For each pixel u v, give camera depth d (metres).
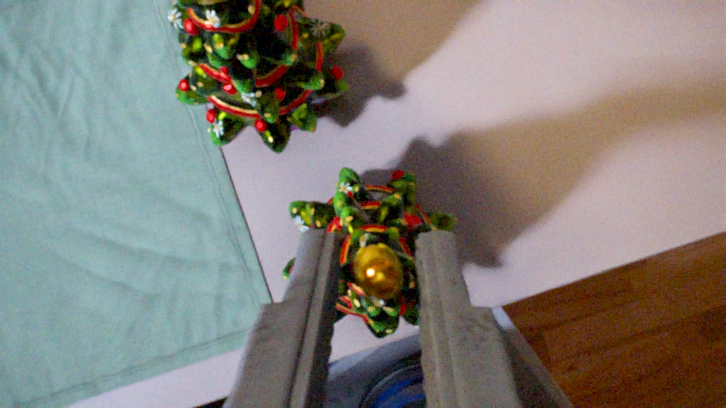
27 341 0.290
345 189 0.231
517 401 0.098
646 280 1.040
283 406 0.097
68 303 0.291
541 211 0.296
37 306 0.291
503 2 0.299
